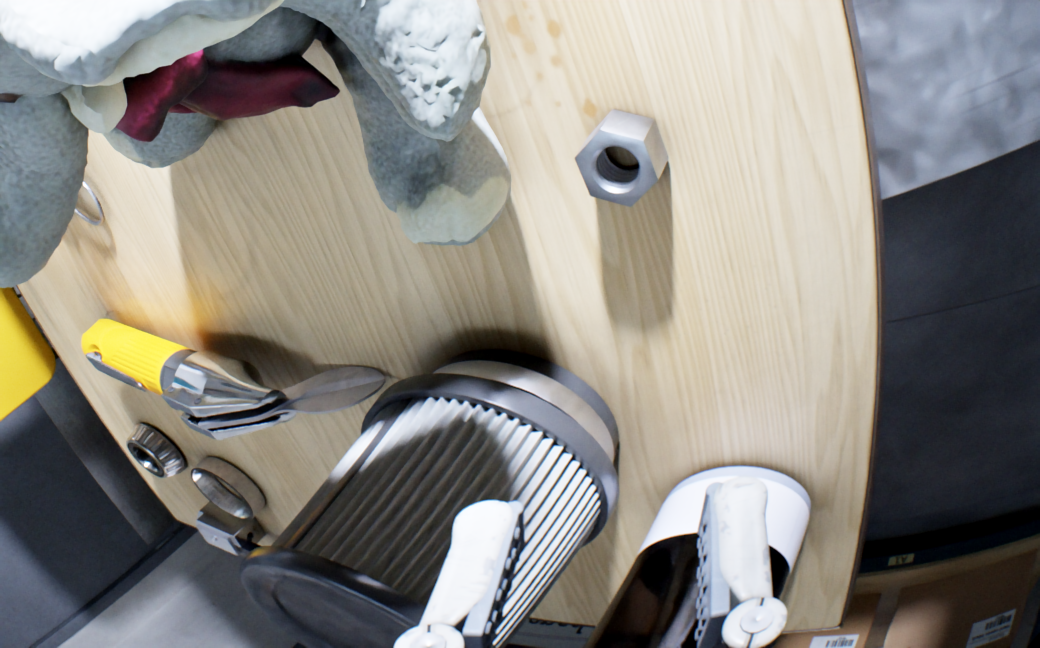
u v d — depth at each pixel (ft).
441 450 1.019
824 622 0.922
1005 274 2.354
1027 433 2.226
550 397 1.092
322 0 0.849
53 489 6.974
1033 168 2.190
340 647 0.961
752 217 0.877
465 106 0.869
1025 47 0.826
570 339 1.126
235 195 1.483
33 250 0.823
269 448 1.811
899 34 0.993
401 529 0.902
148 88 0.826
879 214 0.778
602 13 0.930
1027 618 1.556
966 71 0.918
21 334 3.378
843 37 0.739
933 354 2.702
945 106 0.959
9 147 0.787
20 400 3.255
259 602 1.010
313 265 1.424
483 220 0.988
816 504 0.900
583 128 0.998
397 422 1.119
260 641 6.299
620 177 0.955
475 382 1.095
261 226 1.471
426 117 0.867
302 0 0.852
